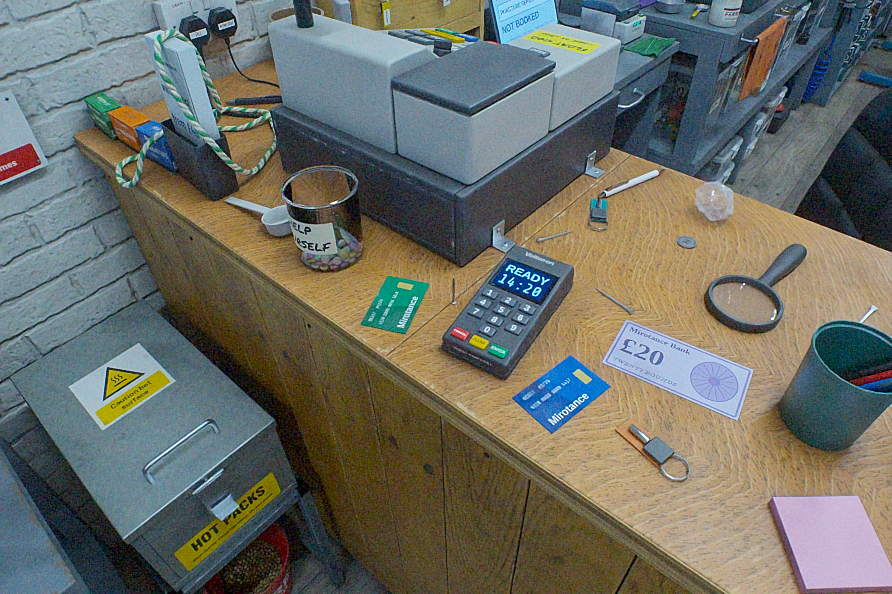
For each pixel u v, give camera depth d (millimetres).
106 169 958
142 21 1007
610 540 543
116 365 1040
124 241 1170
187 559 938
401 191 704
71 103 977
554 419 543
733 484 491
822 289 671
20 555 644
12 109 897
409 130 665
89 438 924
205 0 1033
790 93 3381
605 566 577
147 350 1067
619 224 770
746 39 1745
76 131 1004
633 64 1641
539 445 524
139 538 830
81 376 1021
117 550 1517
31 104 929
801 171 2897
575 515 562
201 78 729
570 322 638
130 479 870
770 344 609
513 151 687
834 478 492
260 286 812
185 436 882
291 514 1596
